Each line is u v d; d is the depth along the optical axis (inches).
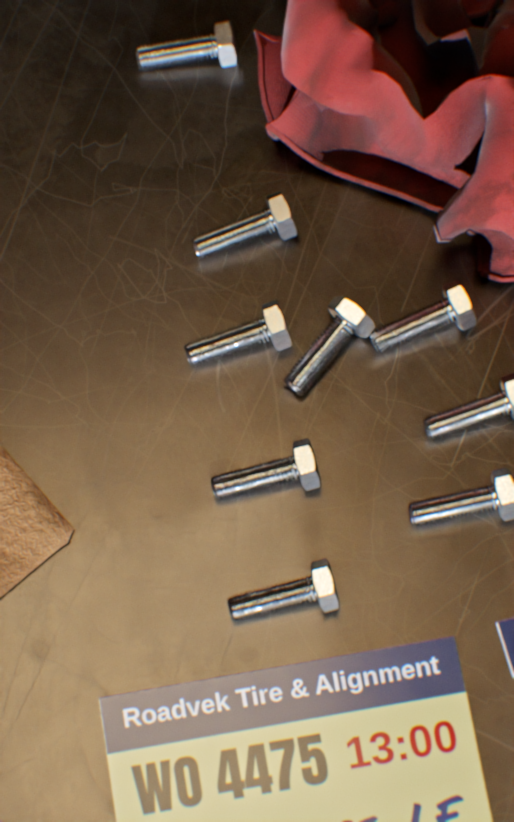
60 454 20.51
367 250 21.11
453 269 21.03
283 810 19.30
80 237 21.23
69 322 20.94
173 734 19.55
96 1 22.07
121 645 19.90
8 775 19.53
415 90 20.07
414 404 20.59
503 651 19.80
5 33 21.97
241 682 19.69
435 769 19.39
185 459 20.46
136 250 21.17
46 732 19.65
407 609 19.95
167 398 20.66
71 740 19.62
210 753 19.48
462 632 19.87
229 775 19.42
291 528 20.22
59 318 20.95
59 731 19.65
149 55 21.54
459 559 20.09
